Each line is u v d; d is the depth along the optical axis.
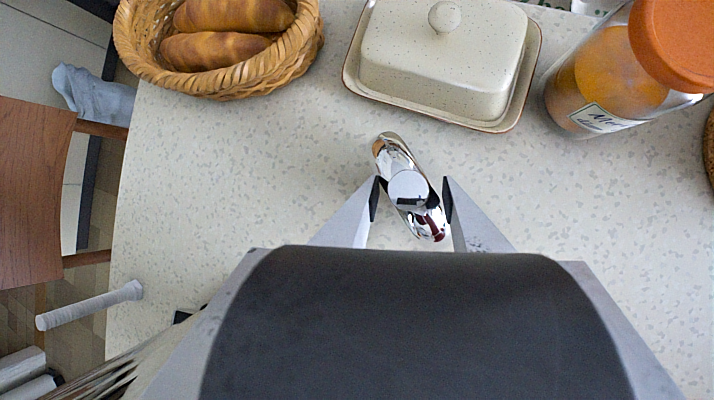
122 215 0.341
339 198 0.265
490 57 0.177
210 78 0.223
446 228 0.162
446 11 0.163
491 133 0.215
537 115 0.221
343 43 0.260
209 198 0.301
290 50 0.210
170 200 0.317
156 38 0.302
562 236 0.218
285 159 0.277
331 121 0.265
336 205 0.266
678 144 0.192
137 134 0.330
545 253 0.222
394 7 0.191
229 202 0.294
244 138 0.288
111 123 1.114
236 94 0.266
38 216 0.438
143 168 0.328
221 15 0.248
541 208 0.222
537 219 0.223
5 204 0.392
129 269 0.341
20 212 0.412
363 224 0.126
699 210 0.189
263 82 0.250
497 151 0.230
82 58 1.141
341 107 0.262
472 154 0.236
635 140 0.201
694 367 0.191
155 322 0.332
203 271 0.307
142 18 0.277
